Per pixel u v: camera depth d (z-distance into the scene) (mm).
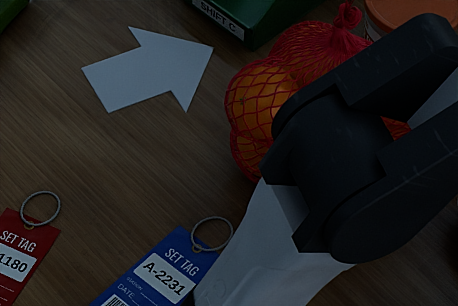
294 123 650
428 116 644
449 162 588
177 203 1090
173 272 1040
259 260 676
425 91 640
